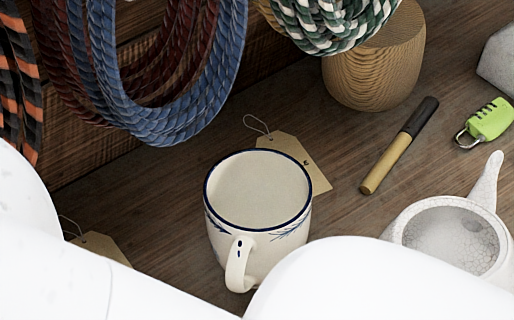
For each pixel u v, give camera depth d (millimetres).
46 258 310
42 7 706
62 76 759
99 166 1065
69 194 1039
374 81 1065
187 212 1023
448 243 983
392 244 367
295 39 826
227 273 868
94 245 999
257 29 1083
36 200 438
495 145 1074
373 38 1045
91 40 687
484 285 363
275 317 348
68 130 1003
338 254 354
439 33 1178
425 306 342
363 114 1102
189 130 797
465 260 975
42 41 725
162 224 1015
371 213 1021
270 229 876
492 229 954
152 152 1072
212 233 912
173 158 1067
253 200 978
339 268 349
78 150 1030
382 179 1037
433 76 1136
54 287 303
